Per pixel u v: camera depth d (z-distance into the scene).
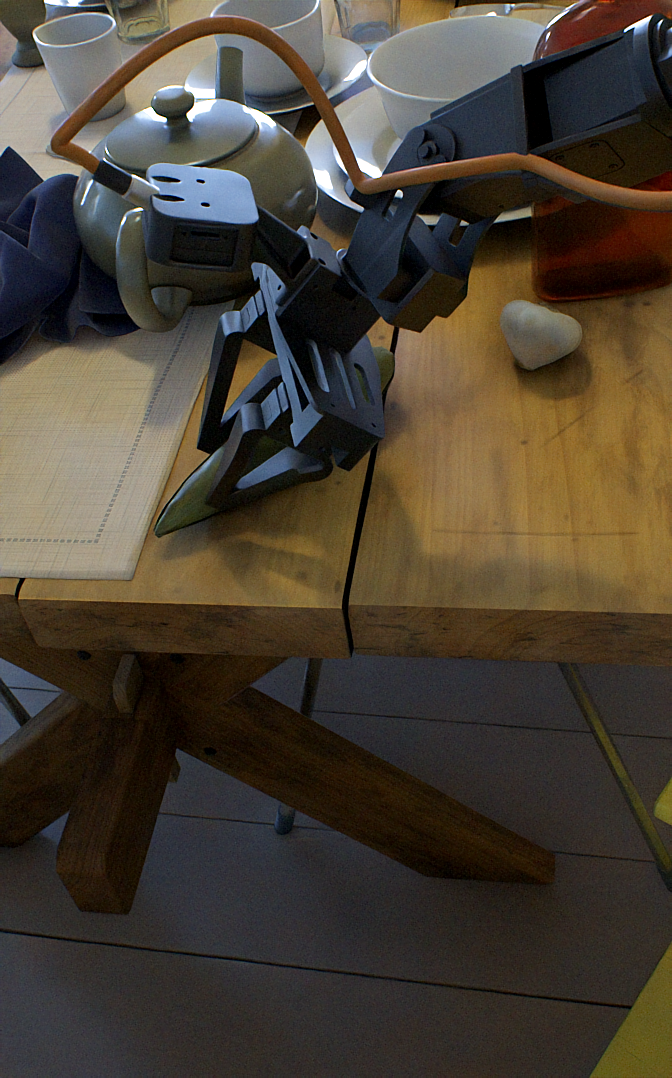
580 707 1.080
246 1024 1.195
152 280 0.730
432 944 1.233
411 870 1.297
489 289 0.756
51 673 1.086
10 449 0.692
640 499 0.605
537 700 1.441
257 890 1.300
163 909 1.296
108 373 0.736
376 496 0.629
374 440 0.530
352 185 0.515
